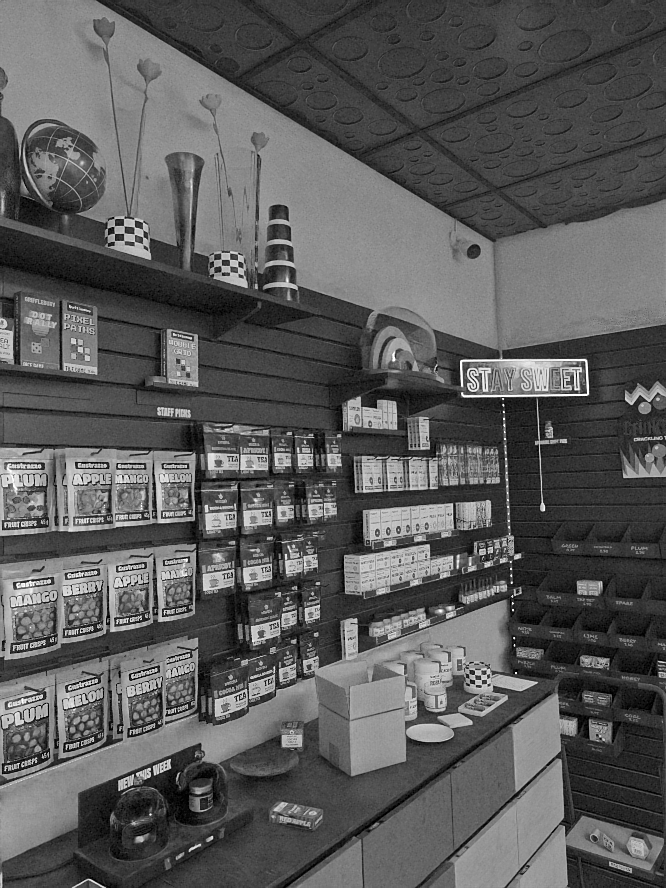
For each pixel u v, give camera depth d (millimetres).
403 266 2671
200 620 1731
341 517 2222
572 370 2947
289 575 1877
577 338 3068
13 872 1288
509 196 2843
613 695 2923
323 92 2053
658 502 2835
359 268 2429
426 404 2546
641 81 2049
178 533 1693
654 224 2894
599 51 1890
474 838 1864
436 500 2721
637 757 2858
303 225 2192
